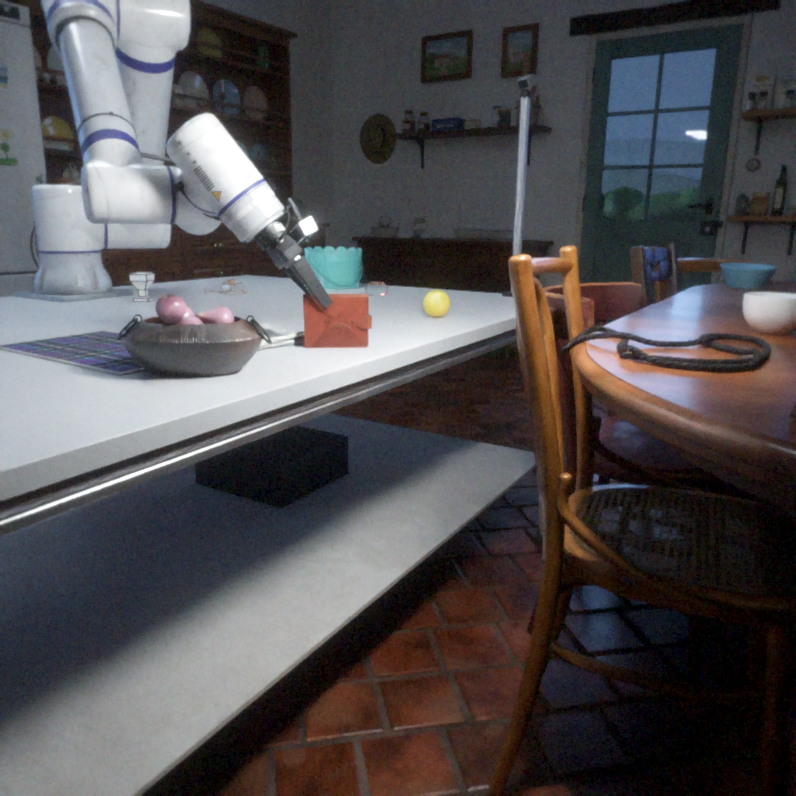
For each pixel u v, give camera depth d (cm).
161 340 95.0
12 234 303.7
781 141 404.9
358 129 562.6
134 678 110.1
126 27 145.3
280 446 186.2
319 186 573.3
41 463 65.8
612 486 130.2
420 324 151.0
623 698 141.3
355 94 557.5
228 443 88.7
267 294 204.3
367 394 115.4
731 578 97.1
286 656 116.1
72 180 344.1
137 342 95.7
